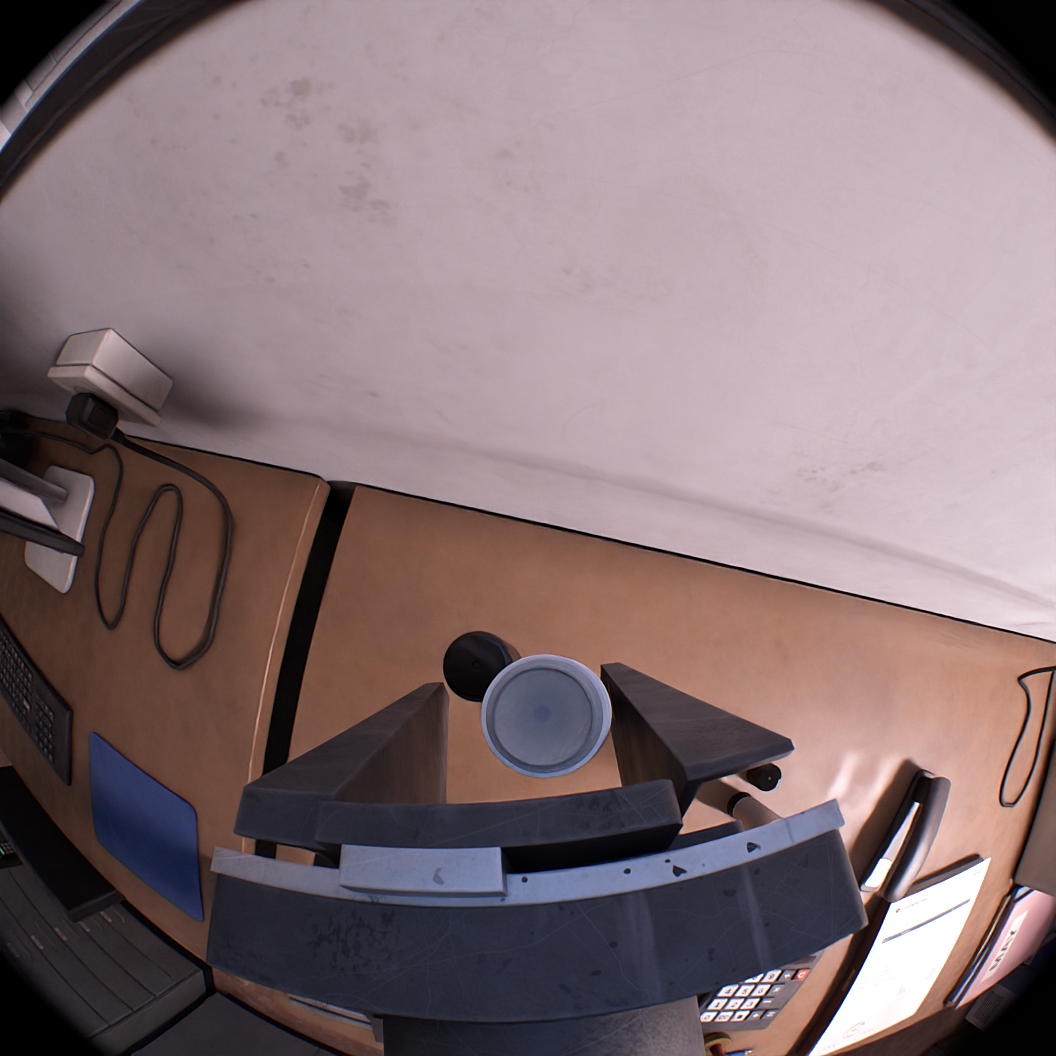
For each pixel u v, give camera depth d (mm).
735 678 364
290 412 286
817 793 328
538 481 312
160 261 129
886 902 267
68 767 345
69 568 415
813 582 382
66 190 70
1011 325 66
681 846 66
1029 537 155
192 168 83
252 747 367
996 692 324
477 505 411
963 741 317
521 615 388
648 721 86
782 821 51
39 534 267
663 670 370
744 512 269
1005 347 74
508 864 54
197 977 709
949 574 255
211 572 412
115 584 416
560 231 108
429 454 310
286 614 409
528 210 102
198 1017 540
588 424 216
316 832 52
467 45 54
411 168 92
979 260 57
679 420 190
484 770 357
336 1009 256
